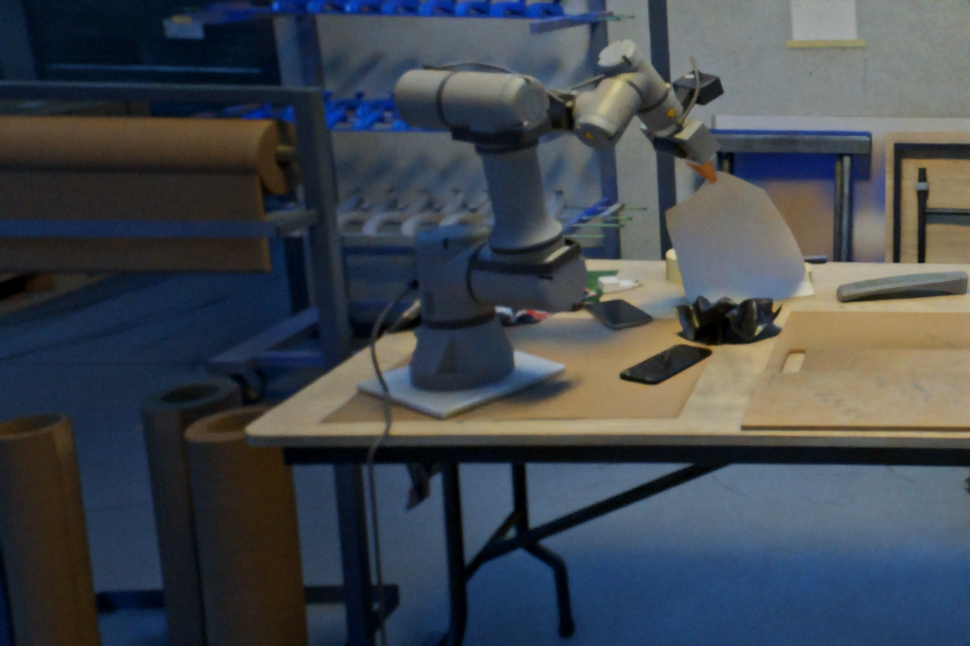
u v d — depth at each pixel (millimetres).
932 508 2678
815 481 2807
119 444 3061
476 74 1389
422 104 1384
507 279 1440
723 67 3600
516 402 1483
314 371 3536
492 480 2824
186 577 1868
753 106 3626
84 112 4388
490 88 1361
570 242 1502
